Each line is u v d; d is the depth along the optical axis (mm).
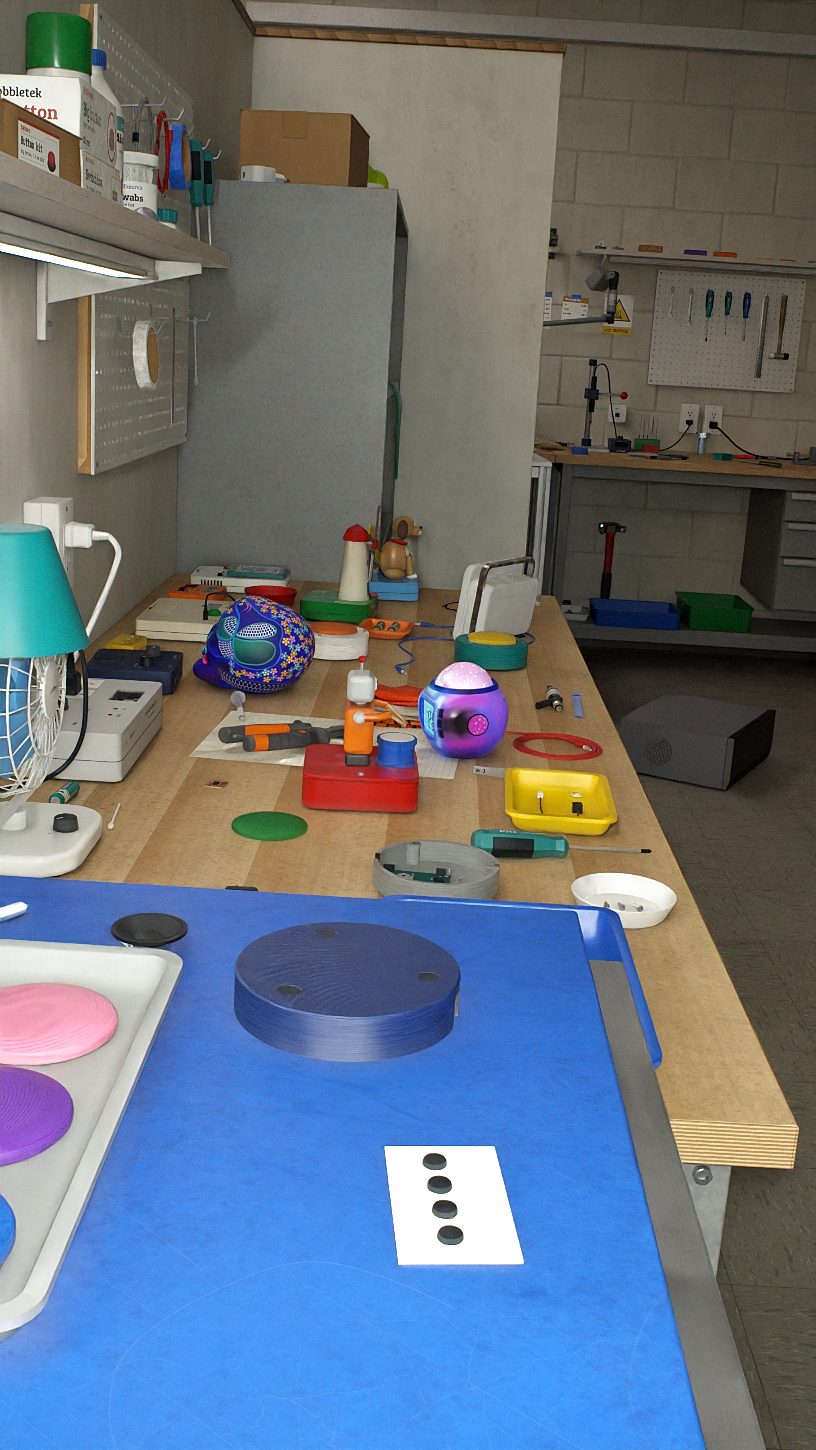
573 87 5572
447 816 1420
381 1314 471
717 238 5706
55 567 903
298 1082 618
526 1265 501
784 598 5405
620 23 5461
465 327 3526
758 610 6096
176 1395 429
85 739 1445
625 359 5840
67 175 1135
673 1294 529
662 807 3975
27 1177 531
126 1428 414
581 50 5536
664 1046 967
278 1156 560
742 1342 1801
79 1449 405
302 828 1344
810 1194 2139
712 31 5461
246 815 1363
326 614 2361
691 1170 915
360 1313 471
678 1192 596
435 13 5467
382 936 722
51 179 968
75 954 689
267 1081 617
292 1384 436
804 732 4891
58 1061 614
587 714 1858
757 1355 1779
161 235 1355
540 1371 448
